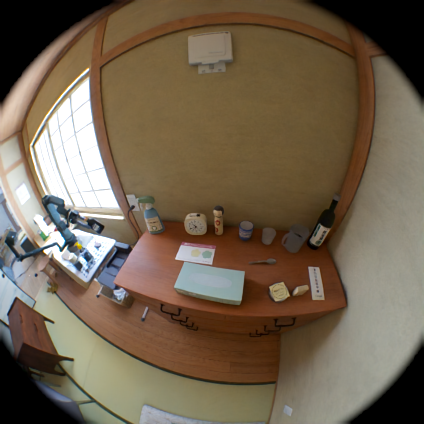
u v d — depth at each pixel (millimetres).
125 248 679
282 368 585
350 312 298
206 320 590
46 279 1068
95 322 881
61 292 1014
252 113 393
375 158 235
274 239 649
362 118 223
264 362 705
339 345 260
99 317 942
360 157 313
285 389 379
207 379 621
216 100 380
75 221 538
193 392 511
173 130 476
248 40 179
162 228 708
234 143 482
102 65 205
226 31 149
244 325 579
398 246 152
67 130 473
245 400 426
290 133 408
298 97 305
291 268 513
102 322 907
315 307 362
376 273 231
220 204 678
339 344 264
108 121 443
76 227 1098
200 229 673
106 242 772
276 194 589
